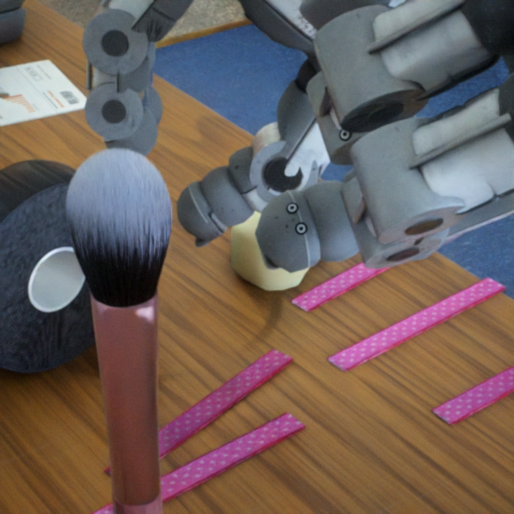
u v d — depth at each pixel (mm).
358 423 494
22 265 483
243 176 476
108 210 318
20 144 690
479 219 358
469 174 285
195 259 593
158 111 487
